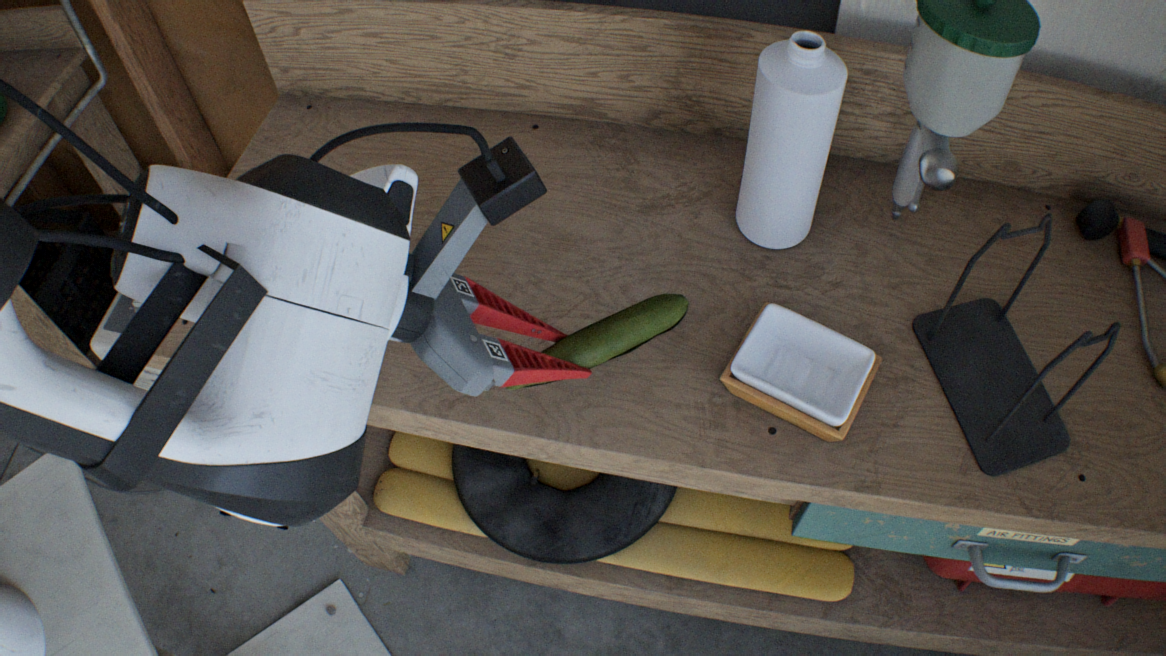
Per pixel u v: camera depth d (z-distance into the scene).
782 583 1.176
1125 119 0.730
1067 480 0.660
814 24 0.910
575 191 0.893
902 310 0.778
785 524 1.229
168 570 1.559
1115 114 0.730
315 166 0.371
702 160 0.908
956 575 1.048
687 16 0.810
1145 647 1.054
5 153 1.085
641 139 0.933
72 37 1.186
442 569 1.544
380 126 0.462
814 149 0.706
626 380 0.755
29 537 0.674
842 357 0.713
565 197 0.888
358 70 0.966
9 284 0.243
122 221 0.407
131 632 0.621
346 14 0.891
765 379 0.720
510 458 1.293
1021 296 0.777
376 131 0.463
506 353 0.598
